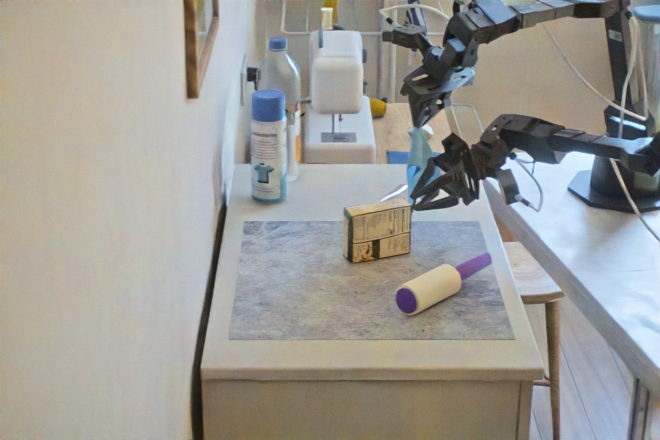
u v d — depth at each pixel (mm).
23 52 719
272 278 1918
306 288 1887
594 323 1934
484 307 1832
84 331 911
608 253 2070
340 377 1674
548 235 2137
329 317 1800
